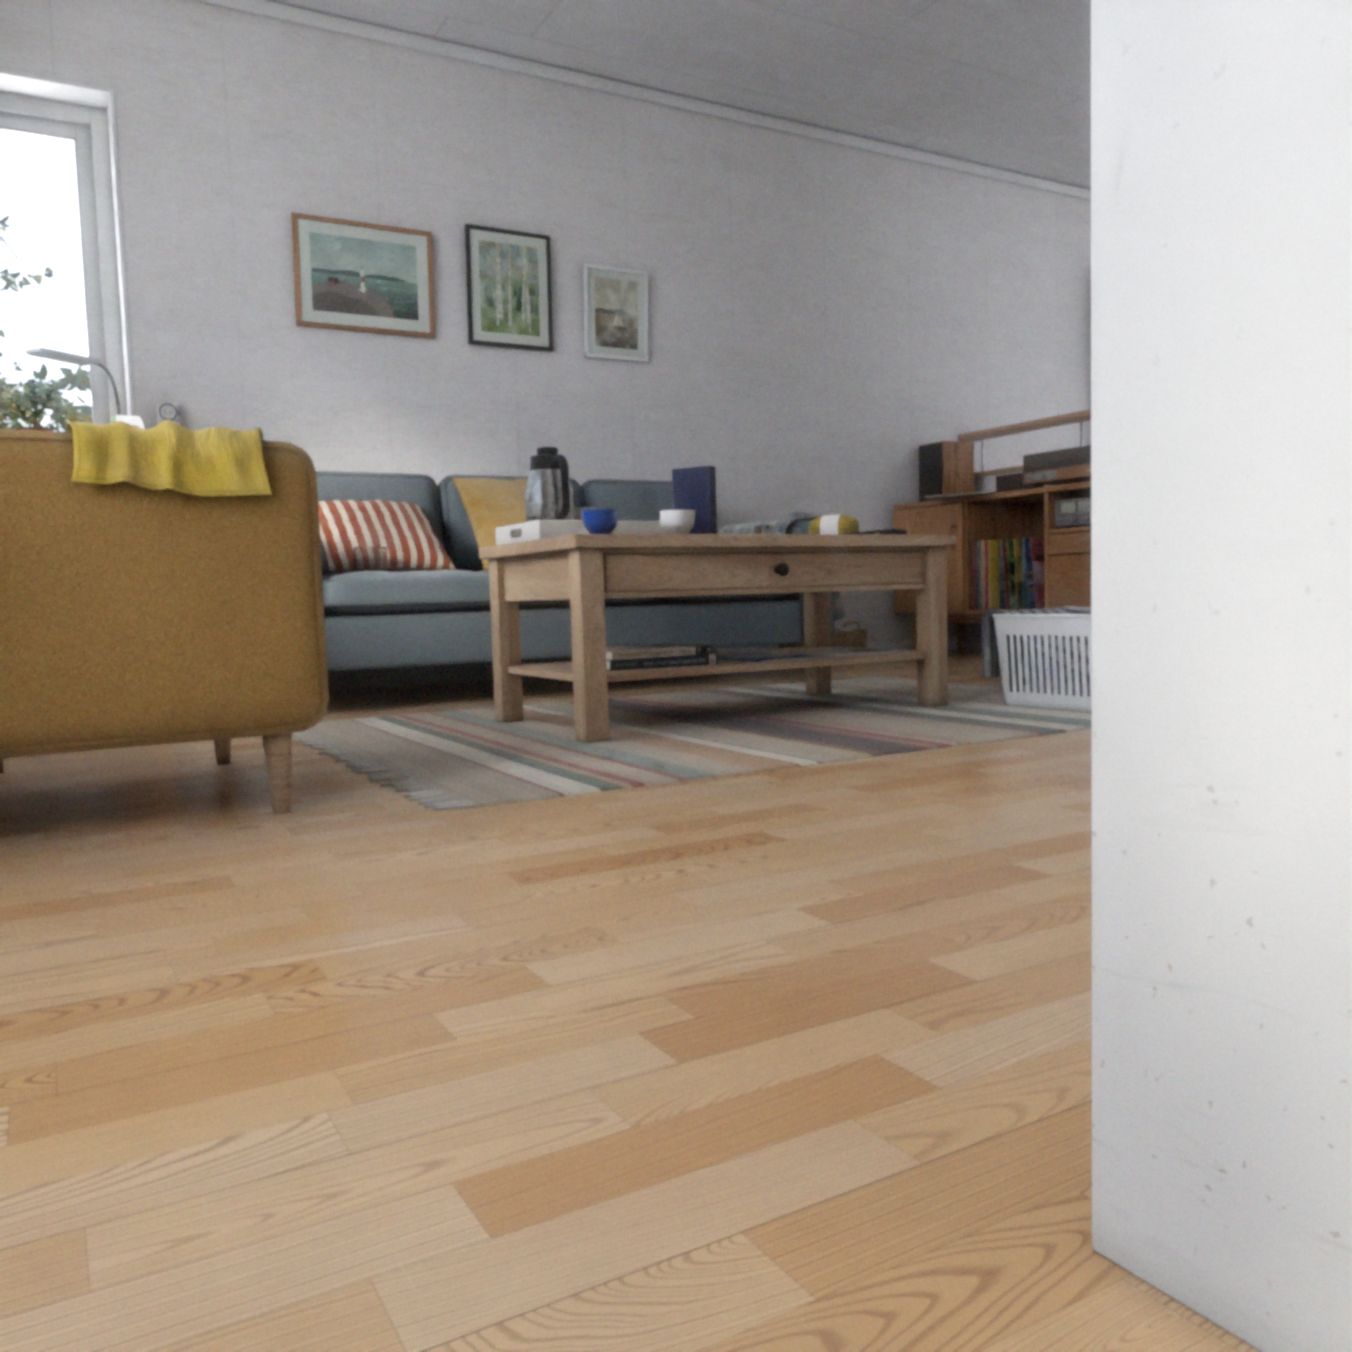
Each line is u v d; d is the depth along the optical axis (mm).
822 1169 645
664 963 1012
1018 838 1466
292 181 4025
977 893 1211
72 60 3661
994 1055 794
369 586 3322
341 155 4106
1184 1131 508
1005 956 1004
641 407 4785
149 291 3810
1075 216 6061
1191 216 476
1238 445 464
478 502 3969
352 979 994
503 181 4423
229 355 3948
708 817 1661
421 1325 517
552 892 1266
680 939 1081
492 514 3946
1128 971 529
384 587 3345
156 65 3786
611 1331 509
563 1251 572
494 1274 554
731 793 1853
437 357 4326
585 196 4604
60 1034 885
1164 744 504
